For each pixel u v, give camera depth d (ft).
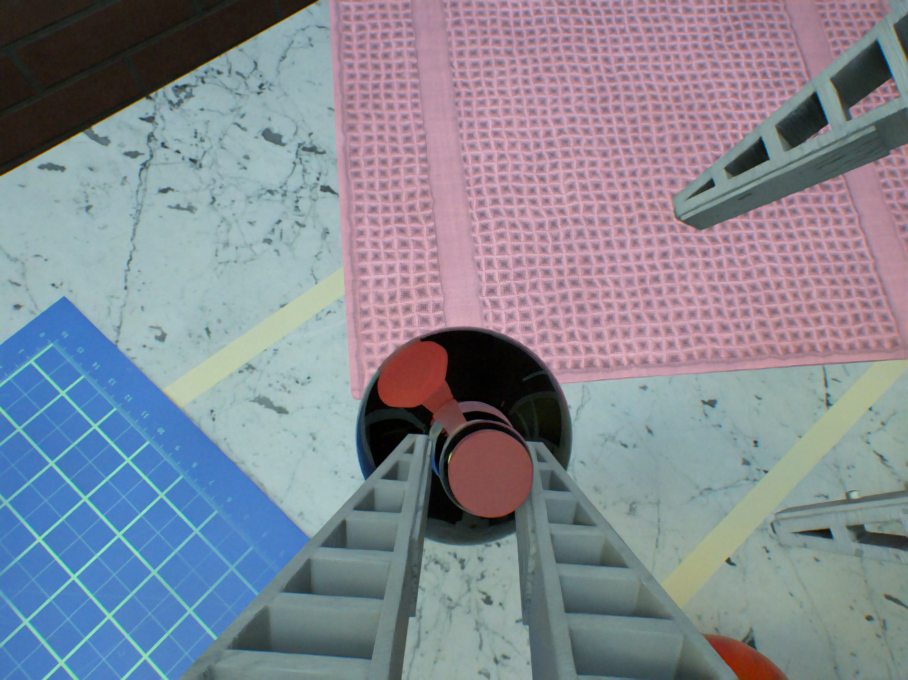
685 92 1.465
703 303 1.288
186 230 1.270
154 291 1.223
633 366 1.232
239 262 1.255
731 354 1.255
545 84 1.444
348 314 1.225
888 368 1.279
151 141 1.332
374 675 0.250
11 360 1.150
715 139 1.426
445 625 1.064
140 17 2.475
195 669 0.249
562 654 0.265
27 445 1.103
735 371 1.254
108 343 1.173
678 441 1.198
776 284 1.315
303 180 1.327
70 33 2.348
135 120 1.346
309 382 1.185
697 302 1.288
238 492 1.102
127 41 2.515
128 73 2.624
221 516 1.087
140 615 1.028
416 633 1.057
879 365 1.279
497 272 1.278
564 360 1.226
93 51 2.457
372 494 0.381
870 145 0.389
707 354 1.251
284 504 1.109
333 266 1.267
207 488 1.100
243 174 1.322
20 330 1.169
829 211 1.384
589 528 0.352
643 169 1.386
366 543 0.355
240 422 1.151
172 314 1.210
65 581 1.037
